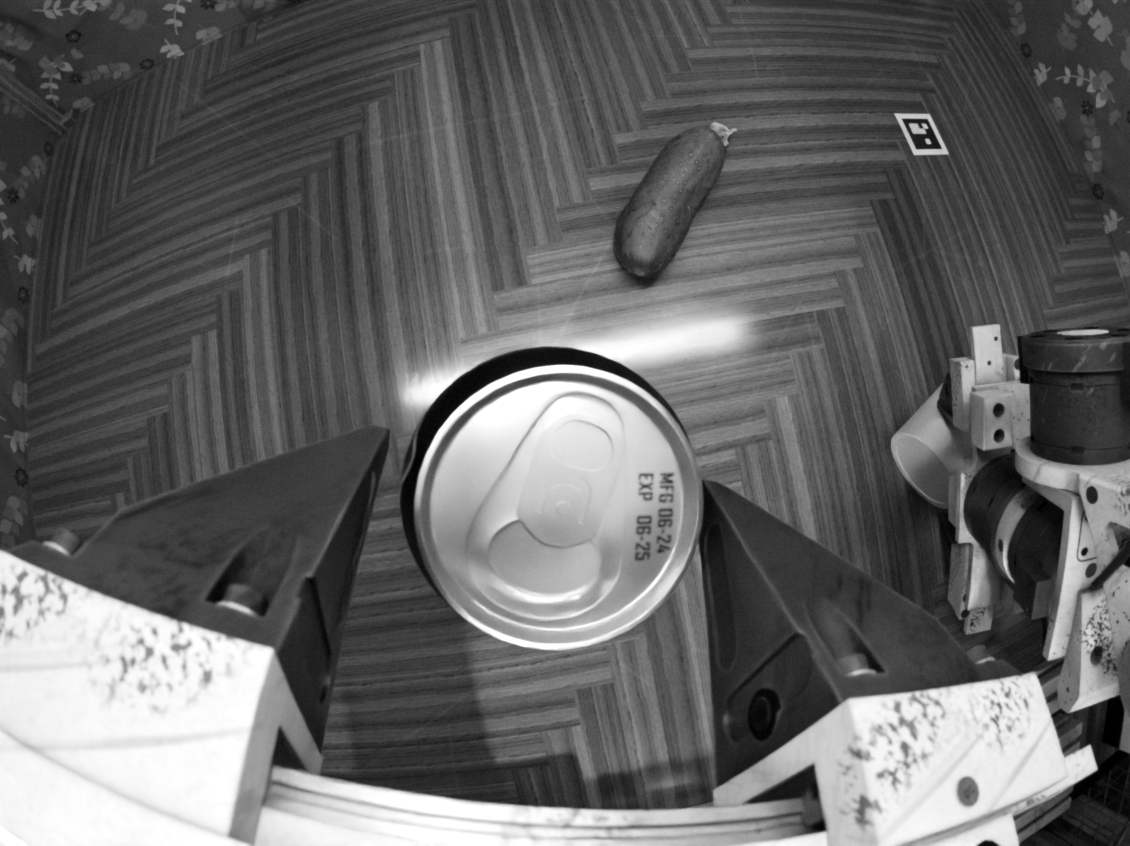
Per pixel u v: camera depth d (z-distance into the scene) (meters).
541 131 0.457
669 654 0.406
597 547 0.106
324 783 0.053
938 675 0.066
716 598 0.105
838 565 0.095
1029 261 0.440
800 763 0.064
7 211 0.404
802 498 0.418
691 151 0.403
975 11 0.482
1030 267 0.439
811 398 0.427
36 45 0.343
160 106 0.477
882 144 0.454
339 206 0.453
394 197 0.452
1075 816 0.907
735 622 0.093
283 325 0.441
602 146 0.455
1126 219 0.403
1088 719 0.380
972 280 0.437
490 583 0.104
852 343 0.432
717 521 0.110
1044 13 0.397
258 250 0.450
